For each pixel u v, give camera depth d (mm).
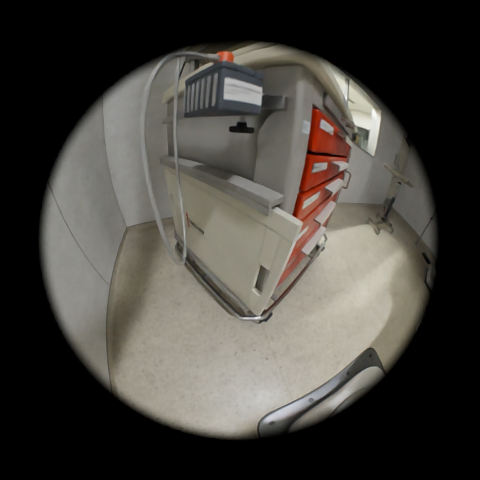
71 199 355
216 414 300
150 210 1145
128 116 530
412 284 753
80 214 452
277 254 295
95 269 573
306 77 96
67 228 338
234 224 355
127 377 340
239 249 389
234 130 183
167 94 286
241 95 107
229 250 430
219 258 507
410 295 663
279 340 647
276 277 330
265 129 203
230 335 669
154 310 715
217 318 737
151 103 541
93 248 583
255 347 621
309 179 267
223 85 87
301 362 533
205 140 334
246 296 497
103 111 378
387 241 1317
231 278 513
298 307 792
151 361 476
